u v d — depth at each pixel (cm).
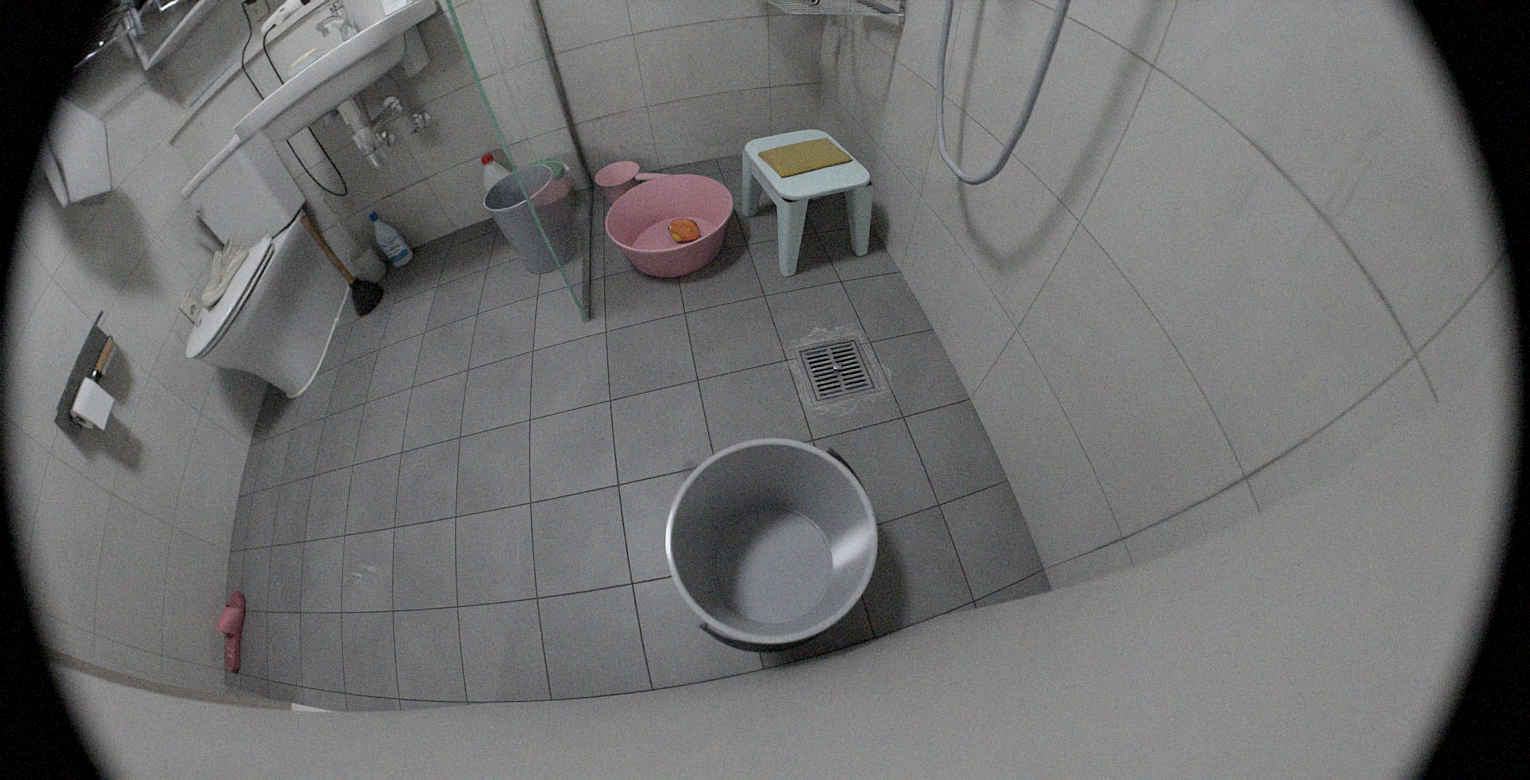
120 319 35.3
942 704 16.2
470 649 68.5
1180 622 10.5
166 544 46.4
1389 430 11.9
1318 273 18.1
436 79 88.1
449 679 64.8
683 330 105.0
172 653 35.1
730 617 61.1
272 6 44.1
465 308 113.6
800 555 77.9
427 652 67.2
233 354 70.4
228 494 77.7
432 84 88.8
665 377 98.5
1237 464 31.4
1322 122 12.3
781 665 68.6
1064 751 7.1
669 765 16.6
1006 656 20.2
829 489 67.0
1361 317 14.2
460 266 123.8
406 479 86.9
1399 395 10.7
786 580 75.7
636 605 74.3
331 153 88.6
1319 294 18.5
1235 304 29.2
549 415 94.6
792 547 78.7
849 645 69.8
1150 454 45.6
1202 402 36.0
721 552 78.6
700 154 140.9
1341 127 10.5
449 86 91.8
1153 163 34.4
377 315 116.3
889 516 81.3
